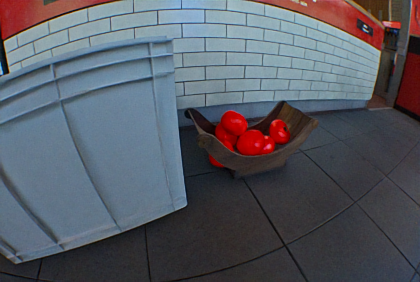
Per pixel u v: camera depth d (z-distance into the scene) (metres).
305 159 0.656
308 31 0.767
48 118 0.201
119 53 0.231
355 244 0.309
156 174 0.378
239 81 0.826
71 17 0.448
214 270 0.316
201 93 0.806
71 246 0.305
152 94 0.296
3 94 0.134
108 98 0.253
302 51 0.825
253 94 0.884
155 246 0.362
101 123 0.263
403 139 0.790
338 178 0.542
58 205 0.260
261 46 0.758
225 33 0.687
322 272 0.272
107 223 0.354
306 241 0.355
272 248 0.354
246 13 0.662
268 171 0.603
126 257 0.326
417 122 1.160
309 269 0.287
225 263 0.330
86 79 0.218
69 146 0.241
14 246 0.201
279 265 0.311
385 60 1.773
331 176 0.556
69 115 0.223
